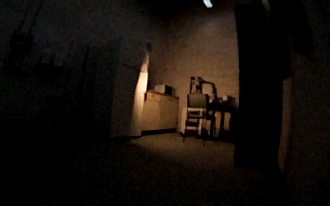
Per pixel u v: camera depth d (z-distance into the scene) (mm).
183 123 3131
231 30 3280
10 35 1136
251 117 1337
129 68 2355
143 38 3529
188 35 3964
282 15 660
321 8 233
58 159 1031
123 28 2974
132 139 2426
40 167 783
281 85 1218
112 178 938
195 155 1754
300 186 403
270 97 1242
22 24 1260
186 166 1352
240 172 1175
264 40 1285
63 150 1287
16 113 1367
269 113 1238
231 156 1719
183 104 3890
